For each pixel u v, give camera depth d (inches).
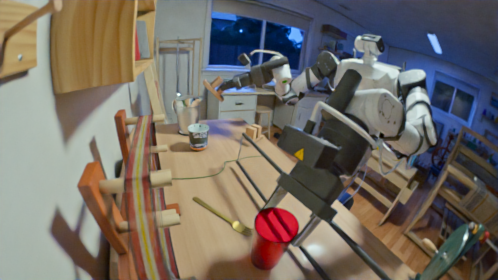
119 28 7.39
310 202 9.75
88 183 5.68
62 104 8.01
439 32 57.10
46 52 5.26
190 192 19.22
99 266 8.78
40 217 4.43
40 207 4.65
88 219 9.80
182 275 10.75
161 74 83.53
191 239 13.91
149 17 23.90
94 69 7.70
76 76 7.25
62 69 6.55
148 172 7.96
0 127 2.44
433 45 78.27
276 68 27.27
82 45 6.67
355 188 70.92
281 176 11.84
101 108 16.36
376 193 57.00
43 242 4.00
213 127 36.06
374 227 50.50
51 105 6.64
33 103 4.81
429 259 32.73
